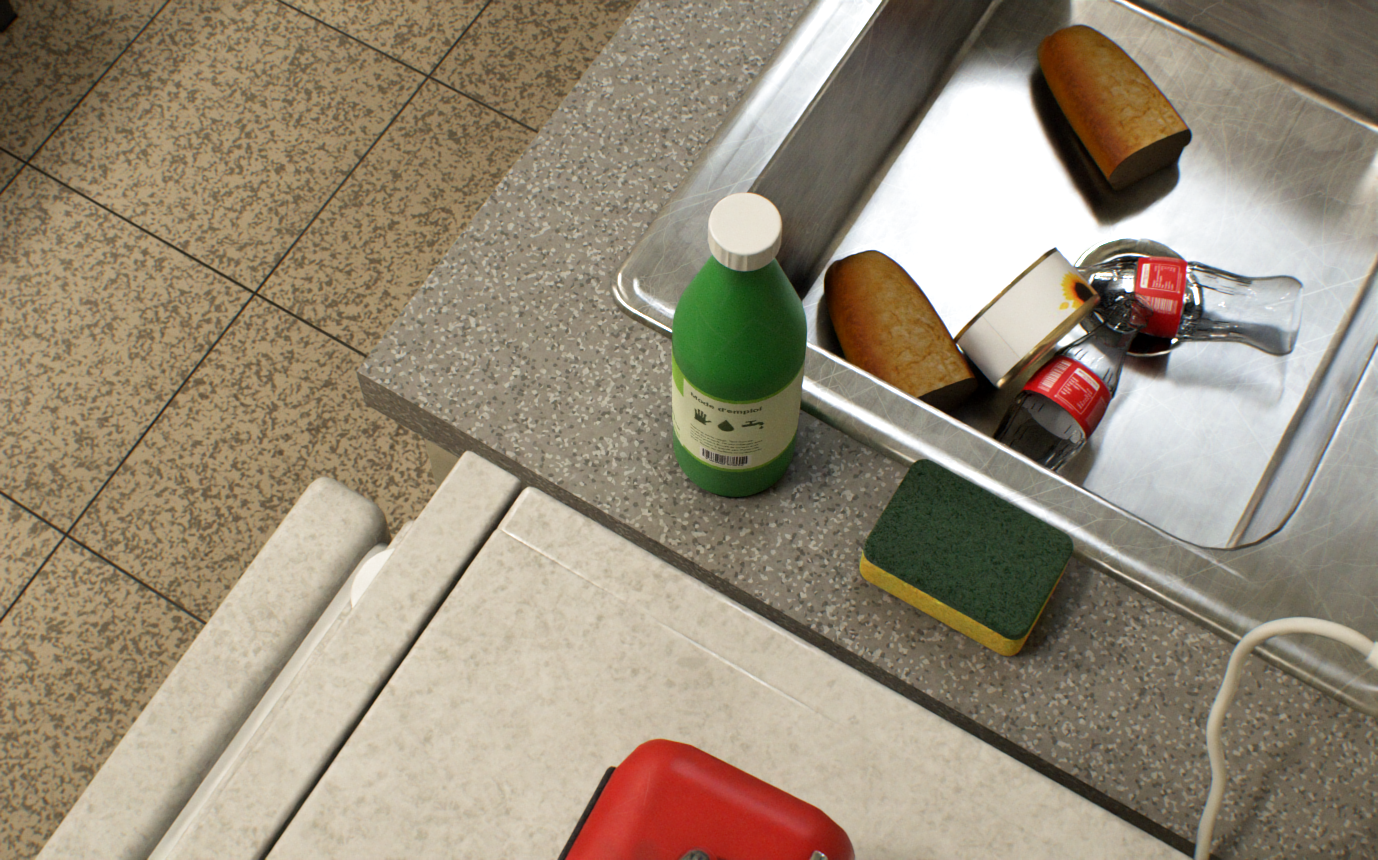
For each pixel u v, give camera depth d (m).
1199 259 1.370
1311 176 1.400
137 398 2.153
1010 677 1.062
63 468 2.117
